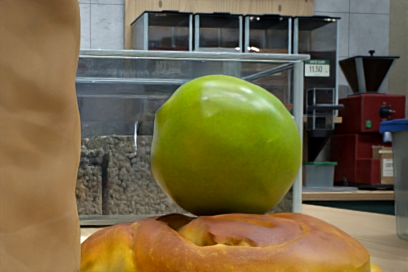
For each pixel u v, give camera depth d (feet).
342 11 11.240
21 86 0.696
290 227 0.969
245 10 10.916
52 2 0.696
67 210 0.705
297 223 0.998
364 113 10.154
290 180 1.108
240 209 1.104
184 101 1.090
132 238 1.072
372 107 10.170
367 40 11.327
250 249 0.910
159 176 1.124
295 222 1.003
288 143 1.091
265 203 1.109
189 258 0.943
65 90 0.700
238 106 1.070
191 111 1.075
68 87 0.703
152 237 1.030
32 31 0.697
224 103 1.071
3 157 0.698
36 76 0.695
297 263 0.890
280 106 1.113
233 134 1.055
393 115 10.226
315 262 0.893
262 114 1.075
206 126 1.059
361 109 10.166
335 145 10.898
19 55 0.696
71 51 0.702
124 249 1.053
